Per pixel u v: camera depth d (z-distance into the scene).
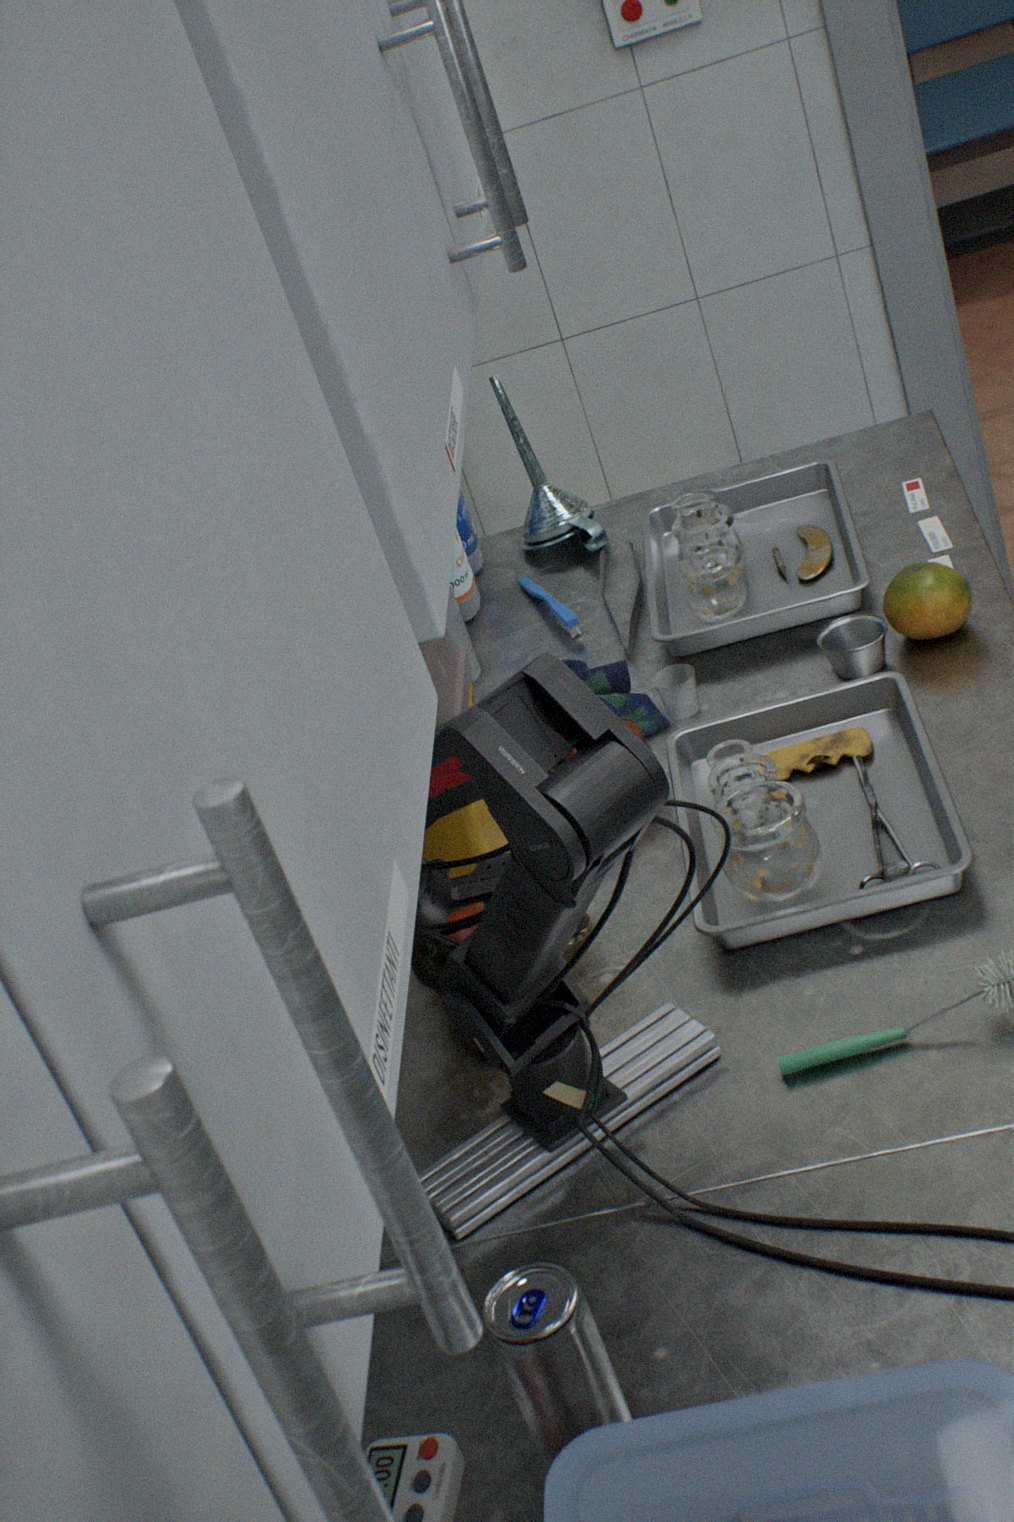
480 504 3.076
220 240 0.718
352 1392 0.545
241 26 0.842
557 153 2.812
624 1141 1.463
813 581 2.085
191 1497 0.430
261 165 0.827
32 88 0.562
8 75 0.546
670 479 3.048
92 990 0.444
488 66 2.757
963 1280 1.266
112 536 0.530
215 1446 0.449
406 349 1.026
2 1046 0.396
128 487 0.552
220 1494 0.445
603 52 2.745
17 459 0.480
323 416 0.805
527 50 2.746
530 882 1.271
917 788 1.719
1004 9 4.948
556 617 2.177
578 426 3.009
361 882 0.682
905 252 2.859
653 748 1.908
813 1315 1.278
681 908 1.680
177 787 0.529
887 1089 1.426
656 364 2.959
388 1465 1.258
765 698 1.921
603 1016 1.591
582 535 2.313
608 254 2.880
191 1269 0.459
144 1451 0.414
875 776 1.753
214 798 0.436
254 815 0.440
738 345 2.942
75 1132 0.418
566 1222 1.415
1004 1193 1.315
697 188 2.832
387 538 0.909
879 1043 1.457
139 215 0.630
